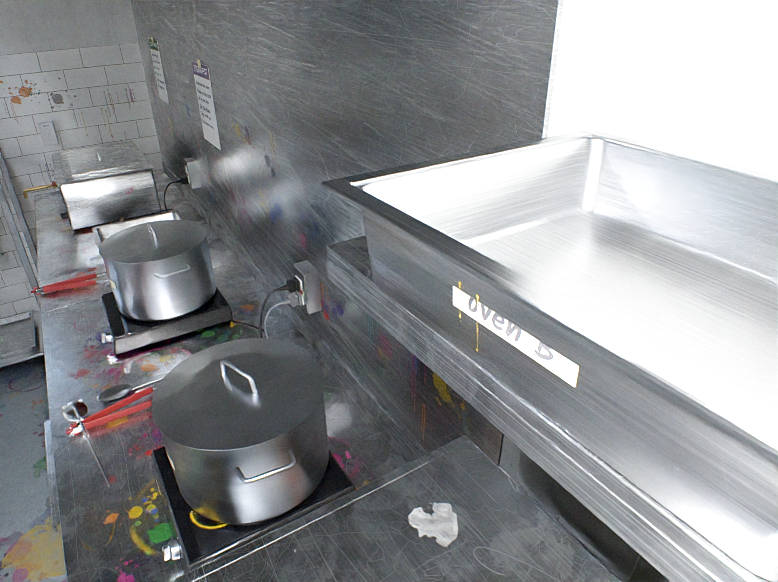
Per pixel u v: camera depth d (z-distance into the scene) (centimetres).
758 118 41.2
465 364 32.6
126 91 279.6
